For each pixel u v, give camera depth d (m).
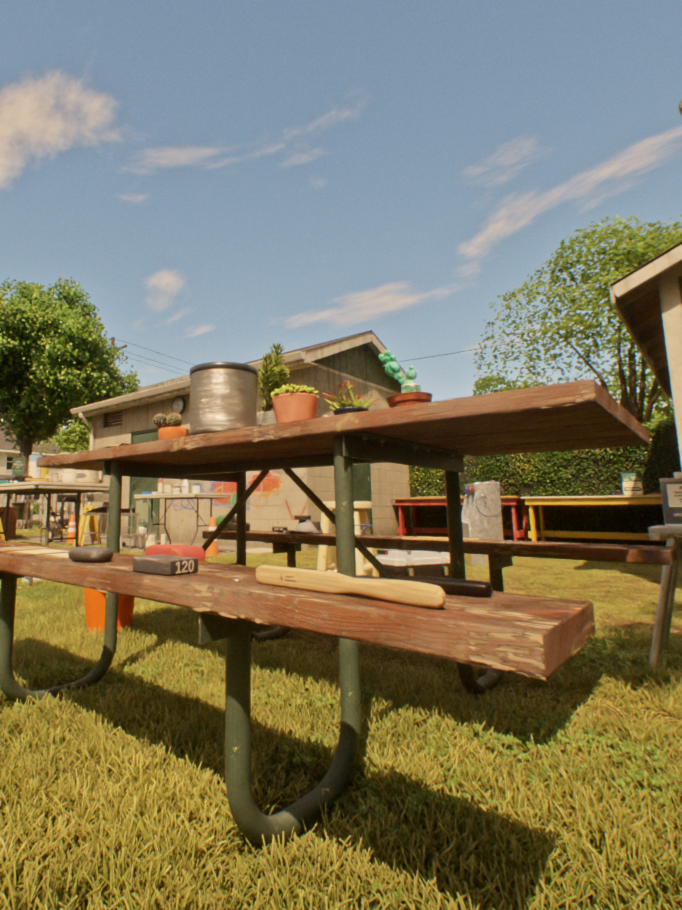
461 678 1.503
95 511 7.598
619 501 6.699
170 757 1.089
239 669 0.825
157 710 1.346
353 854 0.796
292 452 1.492
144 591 0.847
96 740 1.131
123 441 10.265
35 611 2.755
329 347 7.506
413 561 3.513
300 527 2.290
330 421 1.114
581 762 1.092
